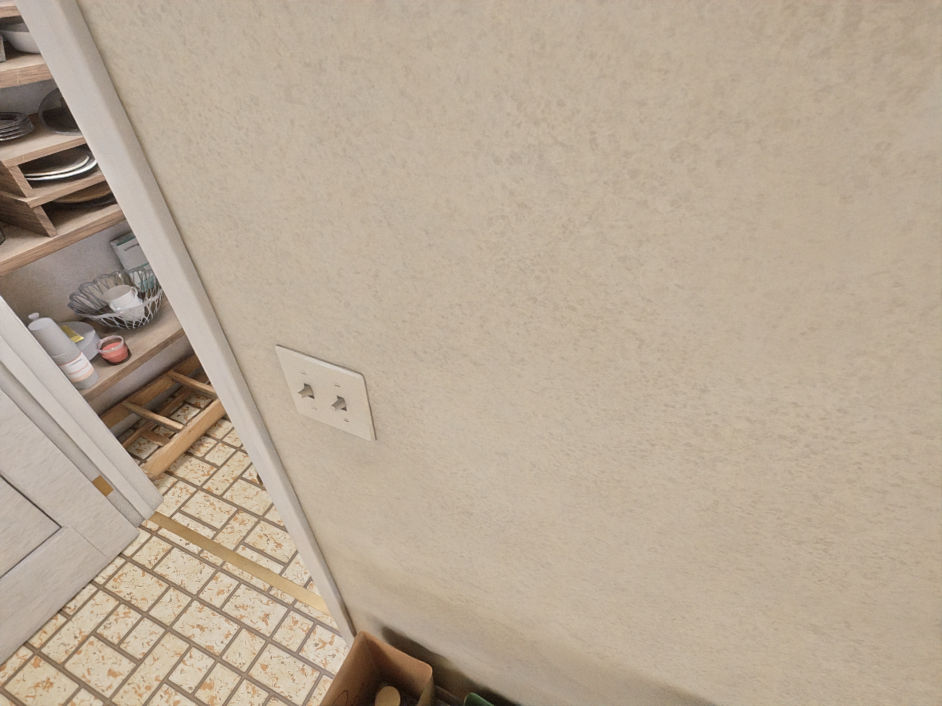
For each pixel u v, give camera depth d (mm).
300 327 483
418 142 301
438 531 657
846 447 313
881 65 195
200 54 326
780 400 311
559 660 781
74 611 1479
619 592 557
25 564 1335
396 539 739
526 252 319
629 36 223
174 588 1536
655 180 258
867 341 265
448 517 617
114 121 386
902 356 263
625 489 433
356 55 282
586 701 856
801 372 293
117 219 1398
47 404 1287
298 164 351
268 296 472
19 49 1205
